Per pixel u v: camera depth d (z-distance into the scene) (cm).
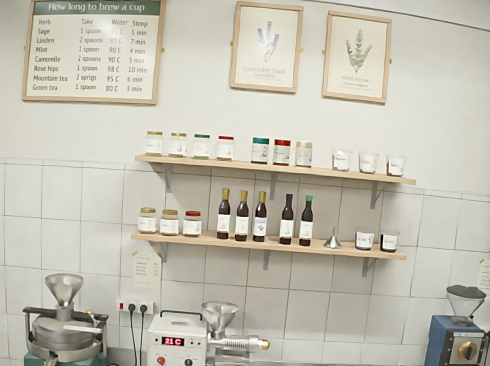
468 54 231.5
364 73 232.2
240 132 237.4
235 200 243.6
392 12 227.2
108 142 236.9
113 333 255.2
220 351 234.5
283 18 226.5
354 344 258.9
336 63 231.1
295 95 234.5
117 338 255.8
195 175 240.9
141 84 231.2
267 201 243.9
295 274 251.1
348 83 233.0
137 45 227.5
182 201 243.1
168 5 224.9
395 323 257.3
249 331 256.3
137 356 255.7
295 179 242.2
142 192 241.8
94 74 229.6
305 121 237.0
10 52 226.7
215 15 226.4
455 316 242.9
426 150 240.5
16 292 250.1
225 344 228.1
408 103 236.0
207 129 236.8
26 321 225.0
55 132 235.2
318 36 229.3
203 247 247.6
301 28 226.7
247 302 253.3
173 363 220.5
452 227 248.2
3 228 243.6
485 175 243.4
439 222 247.6
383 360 261.2
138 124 235.6
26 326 225.5
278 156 219.8
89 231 244.9
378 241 248.8
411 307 255.8
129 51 228.0
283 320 255.5
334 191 243.6
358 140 239.1
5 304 251.3
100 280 249.7
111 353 255.2
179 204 243.3
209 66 231.1
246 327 255.8
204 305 231.0
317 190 243.4
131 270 249.0
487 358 263.0
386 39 228.3
